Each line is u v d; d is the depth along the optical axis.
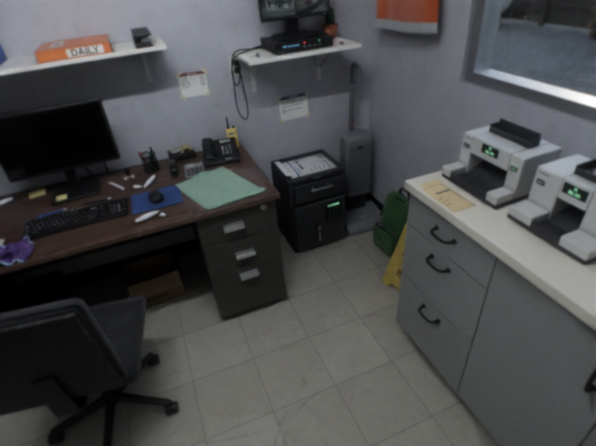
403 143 2.405
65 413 1.301
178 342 2.069
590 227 1.079
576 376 1.040
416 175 2.370
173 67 2.071
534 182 1.210
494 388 1.383
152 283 2.210
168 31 1.976
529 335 1.161
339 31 2.312
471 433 1.575
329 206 2.472
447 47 1.852
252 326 2.123
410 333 1.867
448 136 2.016
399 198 2.362
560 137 1.450
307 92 2.432
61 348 1.140
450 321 1.528
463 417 1.632
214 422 1.694
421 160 2.283
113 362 1.280
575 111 1.396
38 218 1.730
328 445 1.580
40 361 1.151
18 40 1.763
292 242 2.598
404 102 2.282
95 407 1.676
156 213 1.733
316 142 2.641
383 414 1.669
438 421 1.626
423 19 1.812
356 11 2.289
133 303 1.685
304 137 2.587
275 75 2.302
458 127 1.931
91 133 1.850
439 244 1.460
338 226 2.601
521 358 1.218
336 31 2.199
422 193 1.422
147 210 1.765
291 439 1.610
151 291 2.224
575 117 1.395
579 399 1.050
